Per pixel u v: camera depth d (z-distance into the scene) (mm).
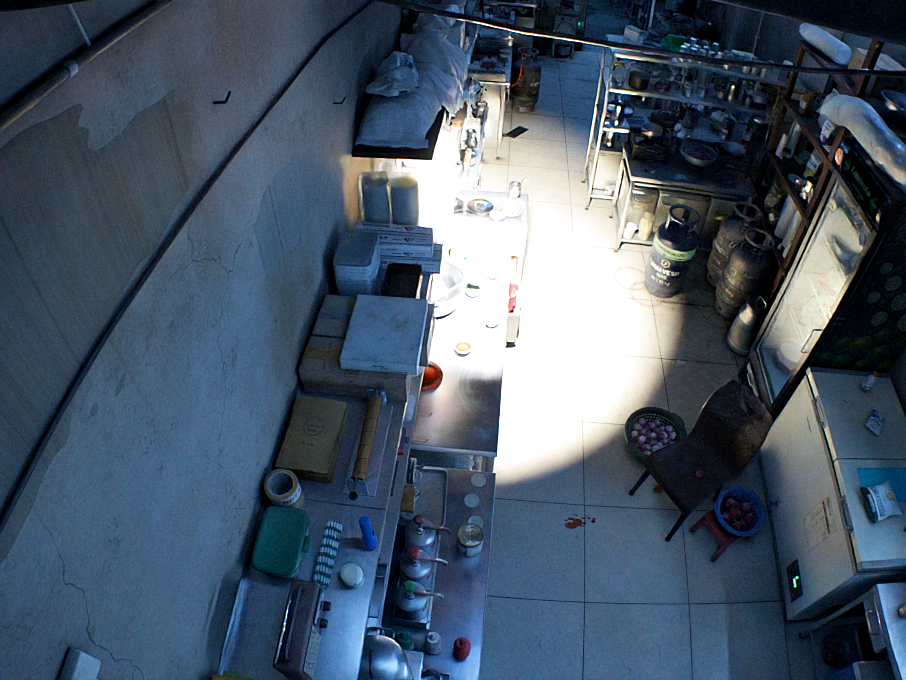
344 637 1455
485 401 2834
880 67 2748
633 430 3668
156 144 962
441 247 2431
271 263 1635
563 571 3101
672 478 3032
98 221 826
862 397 2834
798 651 2689
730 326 4383
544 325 4351
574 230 5129
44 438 711
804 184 3660
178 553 1162
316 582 1529
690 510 2903
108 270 871
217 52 1129
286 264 1765
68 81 686
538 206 5358
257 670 1372
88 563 826
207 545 1313
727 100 4433
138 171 921
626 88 4466
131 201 913
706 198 4574
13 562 642
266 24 1348
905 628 2018
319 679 1370
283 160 1633
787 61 4133
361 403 1985
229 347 1405
